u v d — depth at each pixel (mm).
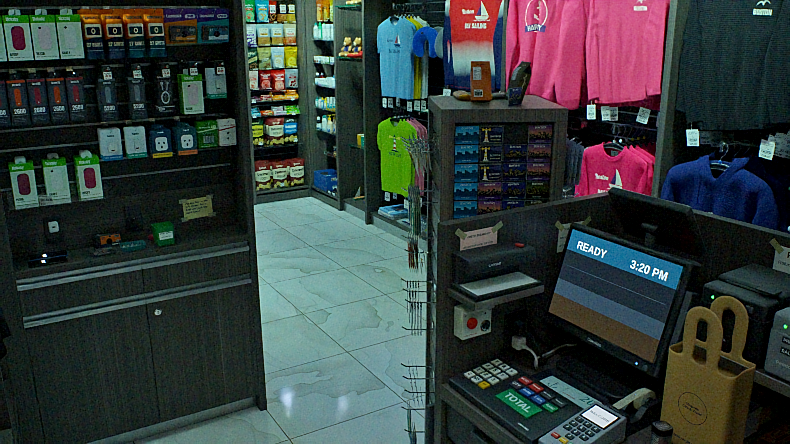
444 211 1842
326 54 6941
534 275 1720
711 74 3069
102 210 2809
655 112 3841
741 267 1444
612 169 3659
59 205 2716
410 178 5744
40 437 2719
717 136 3301
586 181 3831
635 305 1517
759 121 2924
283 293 4667
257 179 6941
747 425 1399
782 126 2904
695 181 3169
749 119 2956
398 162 5813
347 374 3584
